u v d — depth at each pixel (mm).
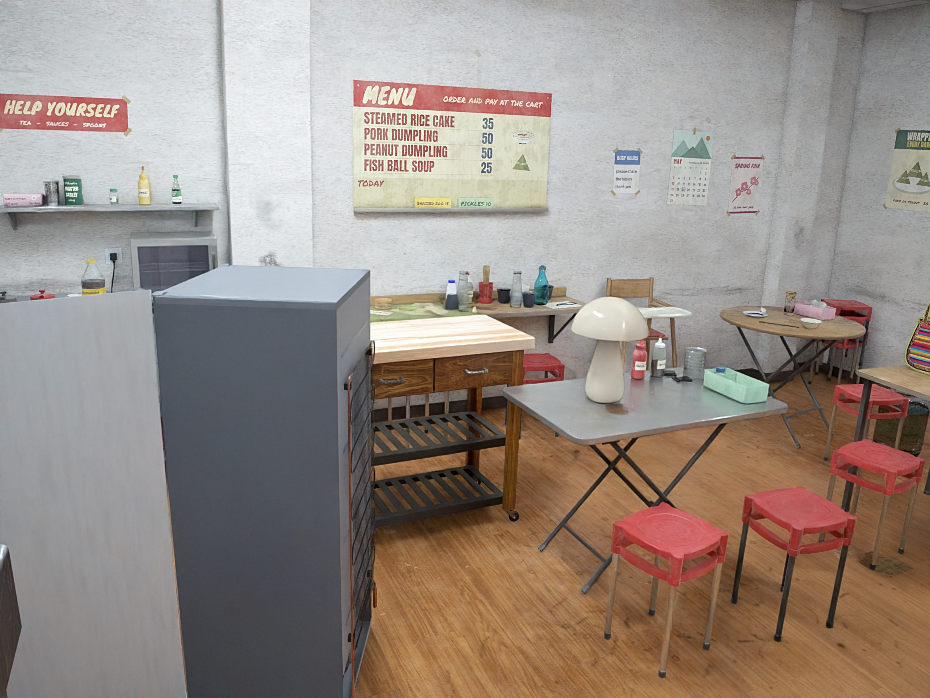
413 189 4418
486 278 4662
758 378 5840
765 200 5532
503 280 4825
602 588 2948
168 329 1835
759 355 5823
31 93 3543
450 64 4335
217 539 1979
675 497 3771
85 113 3657
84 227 3786
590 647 2583
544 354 4663
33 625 1787
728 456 4318
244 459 1916
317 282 2059
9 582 304
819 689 2383
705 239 5396
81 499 1803
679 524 2528
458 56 4342
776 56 5249
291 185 4005
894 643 2622
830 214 5836
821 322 4333
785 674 2456
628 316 2775
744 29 5085
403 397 4749
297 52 3847
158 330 1837
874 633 2680
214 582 2014
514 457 3378
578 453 4304
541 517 3524
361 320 2183
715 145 5227
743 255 5577
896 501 3773
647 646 2595
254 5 3709
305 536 1966
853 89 5617
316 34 4001
